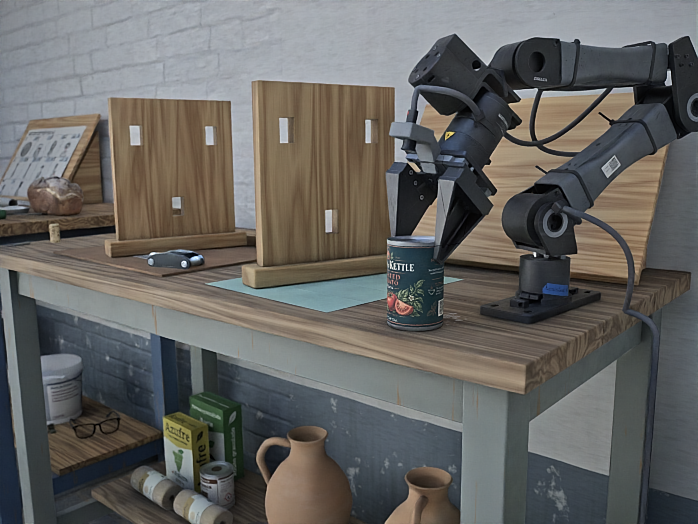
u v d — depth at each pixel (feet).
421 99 4.645
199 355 6.240
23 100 8.557
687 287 3.611
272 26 5.487
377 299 3.025
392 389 2.659
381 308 2.861
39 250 4.705
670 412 3.826
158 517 5.184
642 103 2.998
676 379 3.782
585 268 3.341
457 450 4.831
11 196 7.548
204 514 4.908
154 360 6.757
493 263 3.662
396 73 4.755
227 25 5.841
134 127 6.955
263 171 3.243
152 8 6.510
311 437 4.407
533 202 2.676
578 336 2.409
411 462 5.128
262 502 5.406
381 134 3.577
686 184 3.617
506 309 2.669
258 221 3.303
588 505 4.223
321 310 2.823
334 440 5.650
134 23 6.722
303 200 3.380
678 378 3.774
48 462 5.153
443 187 2.374
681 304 3.714
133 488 5.640
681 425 3.795
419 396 2.576
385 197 3.645
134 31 6.743
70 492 6.650
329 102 3.384
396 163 2.630
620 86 2.915
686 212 3.636
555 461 4.334
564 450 4.282
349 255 3.571
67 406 7.028
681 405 3.782
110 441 6.575
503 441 2.297
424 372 2.545
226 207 4.634
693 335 3.694
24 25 8.313
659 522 3.944
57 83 7.916
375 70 4.871
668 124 2.845
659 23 3.591
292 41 5.360
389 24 4.736
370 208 3.603
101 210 6.442
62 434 6.742
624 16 3.703
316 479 4.172
